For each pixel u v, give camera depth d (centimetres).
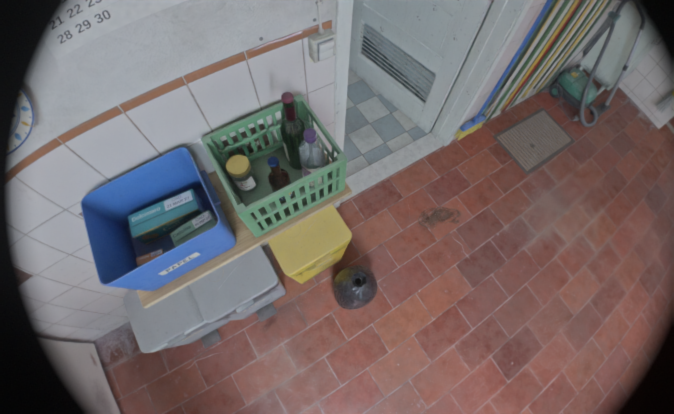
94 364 135.0
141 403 138.3
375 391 150.4
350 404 147.1
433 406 148.4
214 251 80.8
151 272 68.9
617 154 228.6
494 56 145.4
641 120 249.6
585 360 160.2
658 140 241.1
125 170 75.4
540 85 244.9
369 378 153.0
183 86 66.7
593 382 154.5
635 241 195.6
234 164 84.4
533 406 149.1
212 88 71.9
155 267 68.0
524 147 223.0
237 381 148.1
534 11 129.1
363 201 196.3
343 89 99.5
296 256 128.7
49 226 72.3
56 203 68.6
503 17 129.9
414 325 165.8
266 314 159.4
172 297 121.6
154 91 62.6
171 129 74.4
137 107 63.6
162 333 115.2
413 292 173.6
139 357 148.3
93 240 66.7
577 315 171.8
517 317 170.2
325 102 101.8
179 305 120.5
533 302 174.4
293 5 65.8
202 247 74.1
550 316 171.1
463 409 148.2
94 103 56.3
